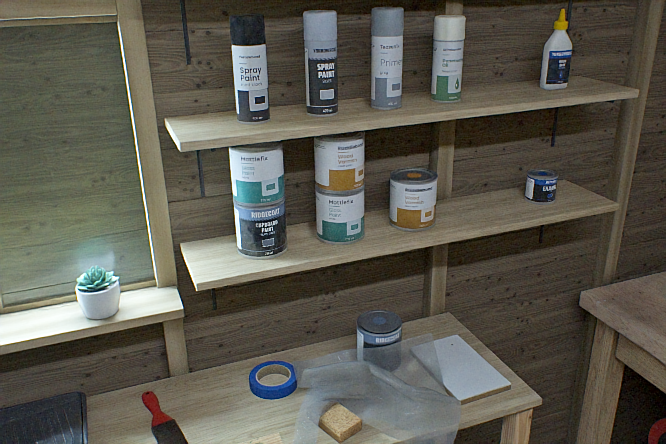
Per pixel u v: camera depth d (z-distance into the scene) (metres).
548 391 2.101
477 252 1.768
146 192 1.317
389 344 1.458
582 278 1.963
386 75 1.279
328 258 1.304
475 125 1.611
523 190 1.652
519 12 1.538
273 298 1.578
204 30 1.286
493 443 2.095
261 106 1.205
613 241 1.887
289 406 1.395
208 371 1.517
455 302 1.806
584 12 1.607
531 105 1.351
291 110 1.315
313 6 1.349
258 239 1.285
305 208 1.519
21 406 1.316
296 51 1.371
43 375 1.429
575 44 1.633
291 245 1.365
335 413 1.328
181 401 1.417
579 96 1.391
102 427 1.344
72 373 1.453
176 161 1.362
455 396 1.392
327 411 1.334
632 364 1.812
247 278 1.251
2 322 1.285
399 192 1.399
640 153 1.858
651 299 1.833
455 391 1.405
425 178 1.406
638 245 2.001
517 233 1.797
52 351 1.416
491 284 1.832
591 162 1.801
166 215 1.351
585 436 2.041
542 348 2.013
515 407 1.383
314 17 1.186
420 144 1.571
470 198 1.605
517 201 1.581
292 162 1.462
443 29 1.299
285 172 1.465
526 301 1.911
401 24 1.253
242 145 1.249
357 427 1.307
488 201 1.584
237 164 1.233
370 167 1.543
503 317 1.899
